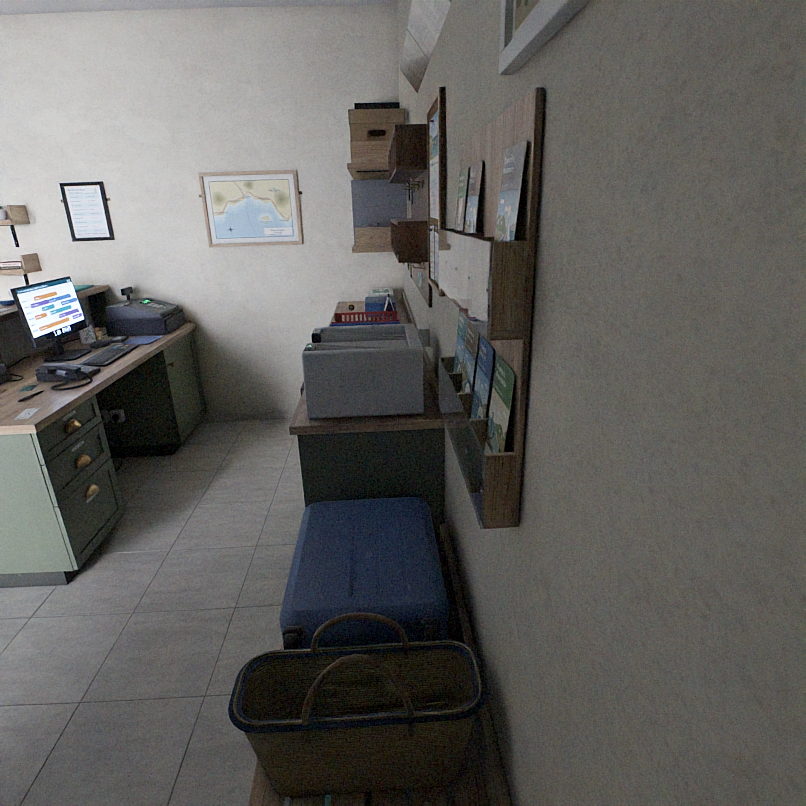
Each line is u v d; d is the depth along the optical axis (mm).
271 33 2996
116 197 3259
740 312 260
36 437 1892
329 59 3062
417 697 980
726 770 283
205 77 3055
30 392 2203
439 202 1302
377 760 873
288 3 2912
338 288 3549
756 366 250
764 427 247
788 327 229
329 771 881
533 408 631
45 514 2006
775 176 232
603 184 410
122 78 3028
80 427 2129
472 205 849
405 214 2691
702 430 296
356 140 2432
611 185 396
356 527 1329
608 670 440
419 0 1236
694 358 301
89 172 3197
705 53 275
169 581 2156
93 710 1585
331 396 1502
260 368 3718
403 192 2652
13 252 3335
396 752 865
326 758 861
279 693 960
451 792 1025
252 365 3706
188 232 3361
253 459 3224
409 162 1578
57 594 2089
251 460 3211
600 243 421
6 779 1381
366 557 1212
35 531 2030
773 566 244
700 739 308
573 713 530
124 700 1620
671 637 338
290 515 2615
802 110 214
